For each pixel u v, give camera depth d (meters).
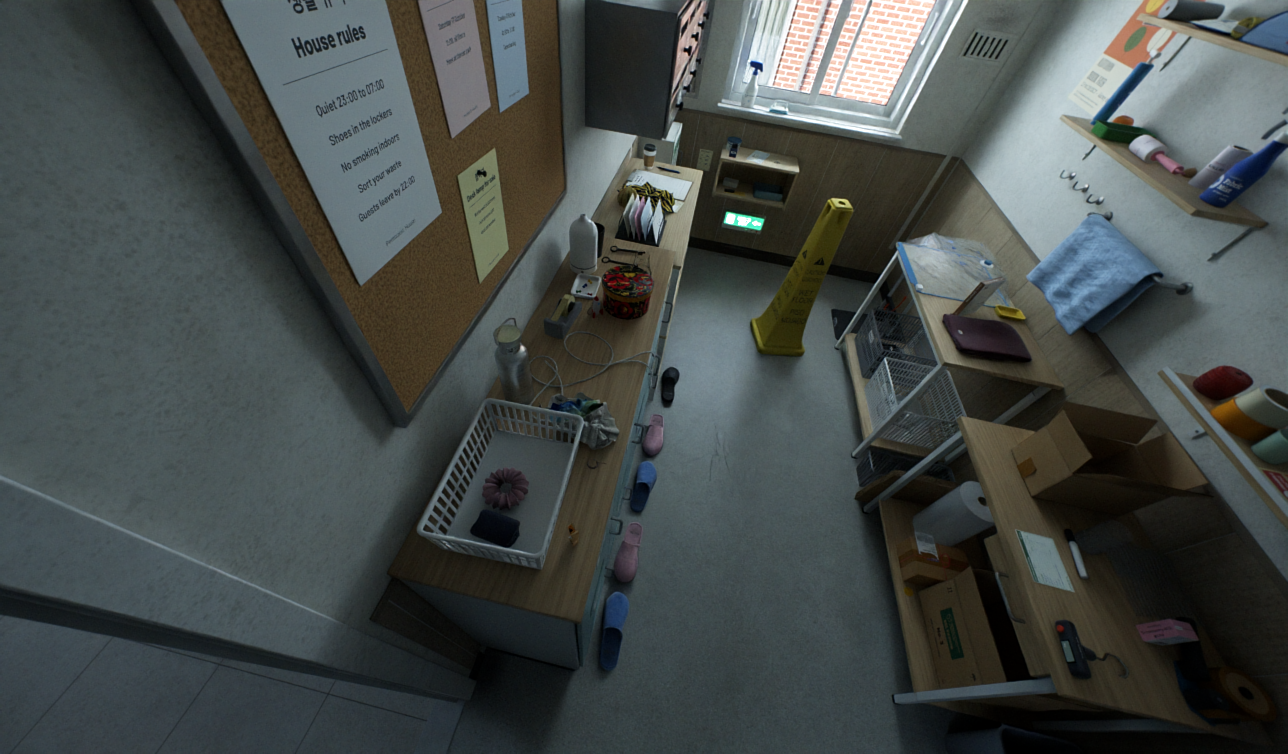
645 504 1.907
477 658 1.428
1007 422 1.808
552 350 1.157
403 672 0.890
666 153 2.385
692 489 2.001
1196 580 1.110
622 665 1.525
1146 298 1.376
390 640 0.831
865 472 2.057
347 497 0.618
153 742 1.282
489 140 0.769
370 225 0.529
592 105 1.302
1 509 0.274
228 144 0.359
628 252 1.499
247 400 0.435
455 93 0.639
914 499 1.915
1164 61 1.483
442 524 0.787
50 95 0.265
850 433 2.310
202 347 0.382
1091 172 1.671
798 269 2.316
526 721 1.399
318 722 1.347
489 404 0.906
